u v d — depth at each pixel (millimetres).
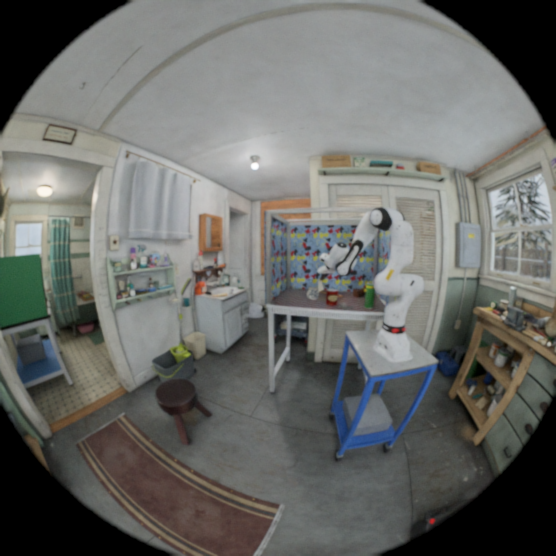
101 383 988
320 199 1695
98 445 361
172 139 1156
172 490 323
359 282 1618
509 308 421
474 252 1151
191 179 1895
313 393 1361
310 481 511
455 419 569
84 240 2153
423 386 546
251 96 801
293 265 1825
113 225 1060
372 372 572
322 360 1875
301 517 254
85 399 688
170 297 1729
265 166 1941
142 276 1388
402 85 490
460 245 1226
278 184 2573
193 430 867
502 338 459
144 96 564
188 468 529
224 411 1121
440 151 993
